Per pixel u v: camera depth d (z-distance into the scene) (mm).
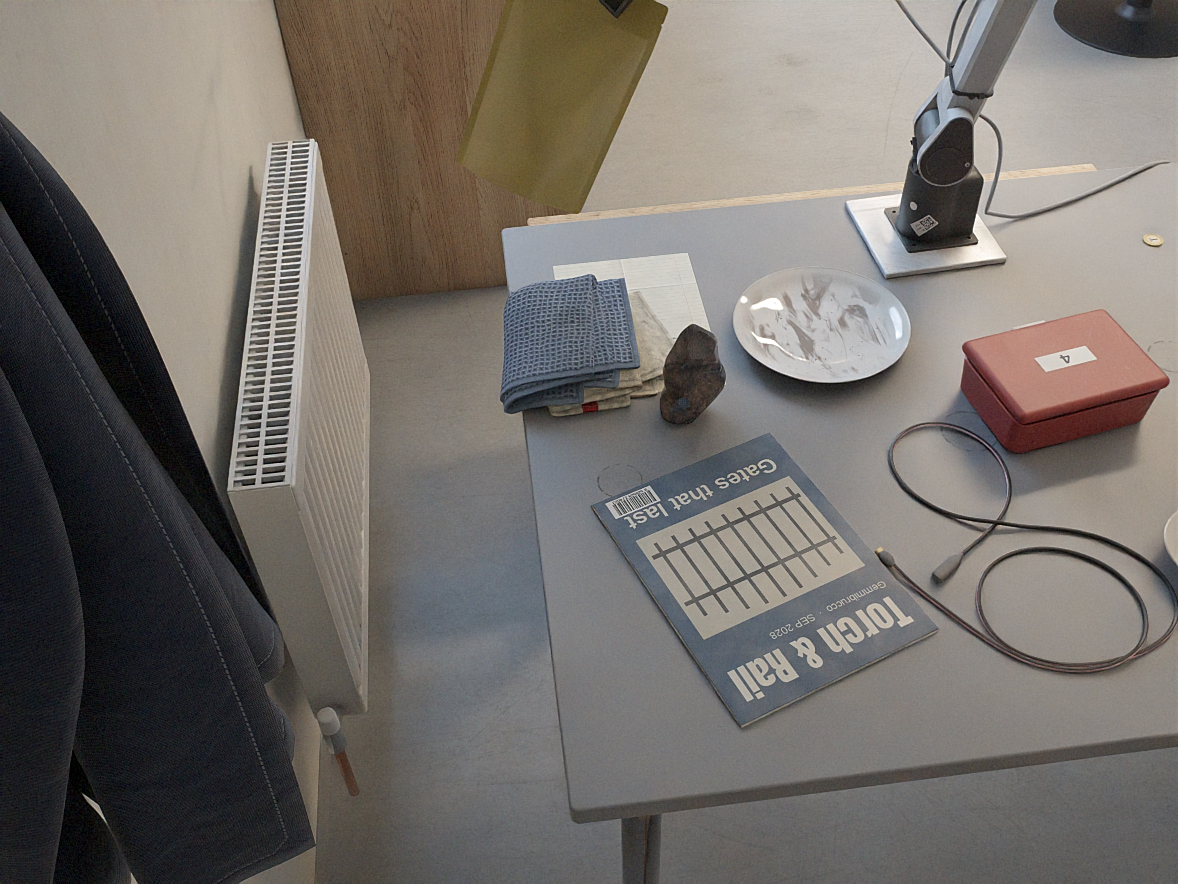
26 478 441
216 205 1467
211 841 655
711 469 1200
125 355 554
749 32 3327
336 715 1503
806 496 1172
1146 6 3248
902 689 1024
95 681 548
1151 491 1169
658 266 1436
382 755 1813
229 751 614
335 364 1641
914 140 1396
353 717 1860
